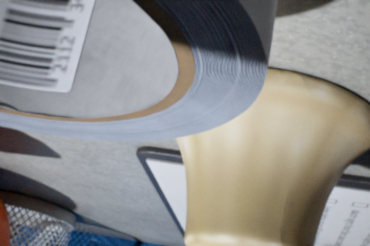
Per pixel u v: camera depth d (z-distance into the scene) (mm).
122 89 149
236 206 219
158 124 148
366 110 225
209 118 138
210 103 130
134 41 152
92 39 160
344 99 219
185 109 136
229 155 223
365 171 295
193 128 145
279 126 219
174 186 362
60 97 157
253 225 217
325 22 183
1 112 162
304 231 223
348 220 364
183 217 433
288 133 219
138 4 99
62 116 155
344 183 306
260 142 220
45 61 161
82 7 165
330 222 375
